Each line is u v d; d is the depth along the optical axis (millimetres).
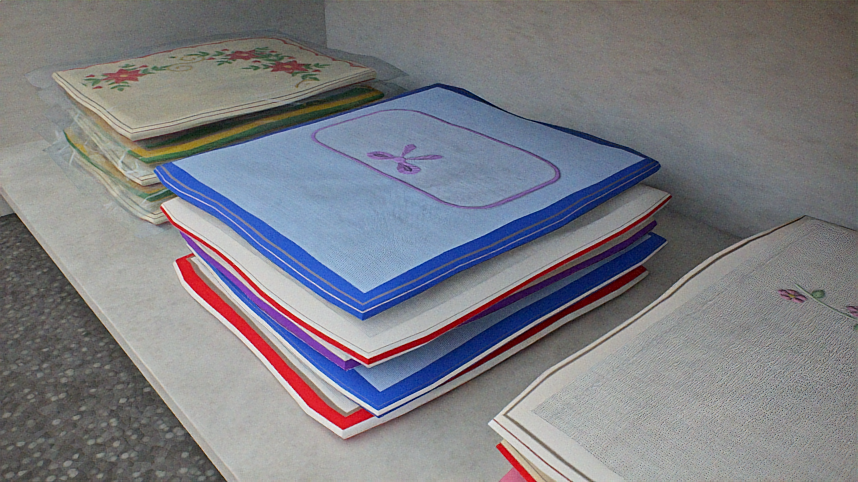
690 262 593
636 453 270
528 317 462
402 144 543
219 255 455
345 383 410
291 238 420
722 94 602
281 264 405
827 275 377
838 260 391
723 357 315
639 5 635
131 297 546
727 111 604
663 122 654
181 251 607
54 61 808
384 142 547
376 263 399
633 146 688
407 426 427
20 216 684
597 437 276
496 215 447
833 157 550
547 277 471
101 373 591
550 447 274
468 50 817
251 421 431
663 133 658
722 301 355
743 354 317
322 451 410
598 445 273
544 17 719
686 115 634
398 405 402
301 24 995
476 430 425
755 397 293
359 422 409
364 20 949
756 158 598
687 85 624
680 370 309
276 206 454
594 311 531
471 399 448
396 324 383
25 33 778
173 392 453
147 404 559
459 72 841
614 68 676
